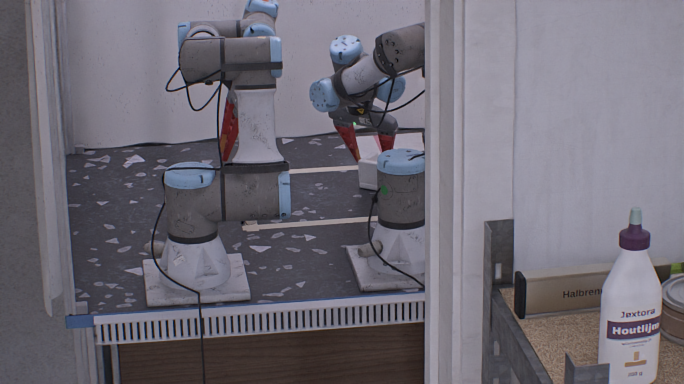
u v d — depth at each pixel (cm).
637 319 177.5
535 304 196.5
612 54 202.3
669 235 211.9
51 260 312.6
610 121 205.3
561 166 206.3
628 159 207.4
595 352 188.6
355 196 359.8
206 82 313.0
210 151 386.2
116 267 327.5
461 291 209.3
